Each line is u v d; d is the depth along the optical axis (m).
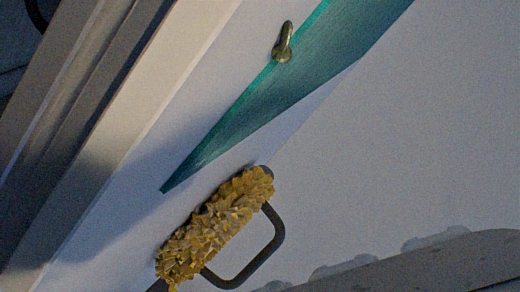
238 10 0.212
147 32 0.236
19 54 1.823
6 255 0.320
